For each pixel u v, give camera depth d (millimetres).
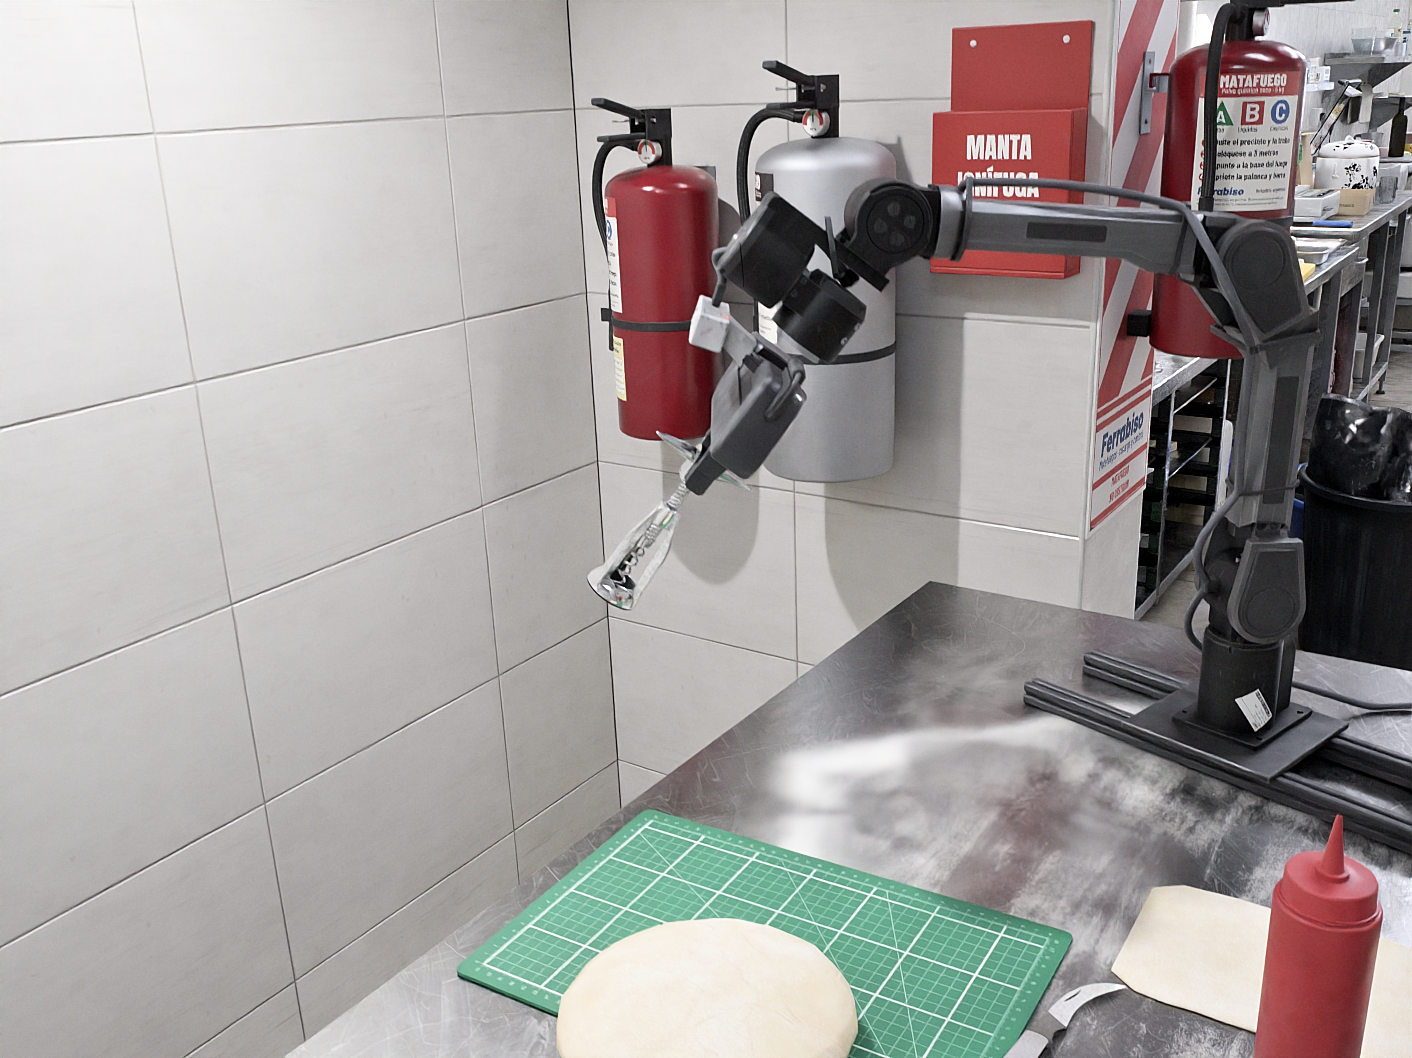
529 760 2169
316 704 1770
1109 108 1572
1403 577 3079
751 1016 768
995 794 1096
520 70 1908
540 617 2136
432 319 1839
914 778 1126
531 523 2082
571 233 2056
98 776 1512
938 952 895
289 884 1778
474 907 2109
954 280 1746
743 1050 749
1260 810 1056
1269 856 994
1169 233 982
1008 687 1286
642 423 1876
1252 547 1049
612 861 1016
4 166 1320
